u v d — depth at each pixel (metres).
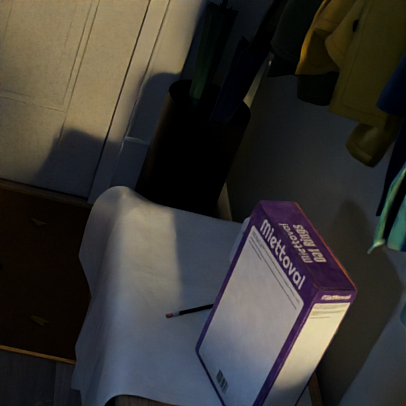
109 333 1.422
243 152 2.324
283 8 1.684
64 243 2.310
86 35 2.235
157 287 1.524
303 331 1.180
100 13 2.201
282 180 1.965
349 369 1.413
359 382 1.366
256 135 2.243
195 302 1.524
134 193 1.763
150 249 1.604
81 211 2.449
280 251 1.220
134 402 1.291
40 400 1.853
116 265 1.547
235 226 1.752
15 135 2.373
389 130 1.309
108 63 2.277
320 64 1.407
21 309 2.057
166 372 1.362
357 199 1.543
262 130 2.201
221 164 2.123
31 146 2.394
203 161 2.096
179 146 2.086
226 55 2.280
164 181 2.139
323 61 1.404
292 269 1.193
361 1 1.243
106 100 2.334
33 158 2.415
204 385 1.365
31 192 2.454
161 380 1.344
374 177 1.493
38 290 2.130
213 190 2.166
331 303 1.165
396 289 1.322
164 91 2.302
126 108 2.345
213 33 2.081
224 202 2.362
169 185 2.137
